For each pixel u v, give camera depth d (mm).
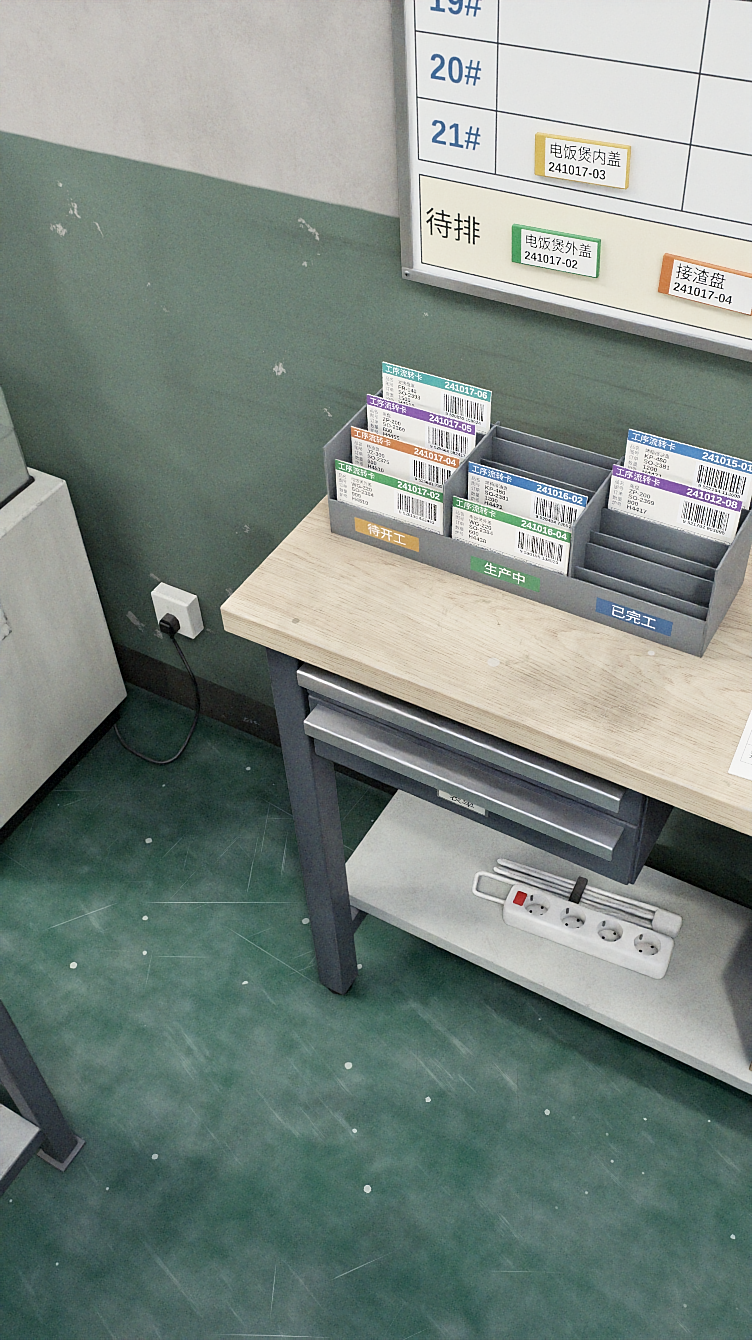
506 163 1401
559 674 1368
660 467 1393
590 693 1346
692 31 1206
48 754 2399
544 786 1434
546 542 1393
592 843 1400
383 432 1524
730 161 1269
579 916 1902
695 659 1373
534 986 1861
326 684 1468
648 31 1228
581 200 1383
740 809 1232
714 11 1184
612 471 1383
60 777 2495
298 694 1576
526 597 1455
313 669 1484
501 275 1501
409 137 1443
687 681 1351
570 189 1381
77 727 2453
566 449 1448
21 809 2416
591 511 1381
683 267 1364
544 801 1440
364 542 1540
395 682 1392
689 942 1885
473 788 1459
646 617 1376
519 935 1909
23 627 2205
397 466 1493
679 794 1265
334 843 1840
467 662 1389
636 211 1358
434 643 1413
